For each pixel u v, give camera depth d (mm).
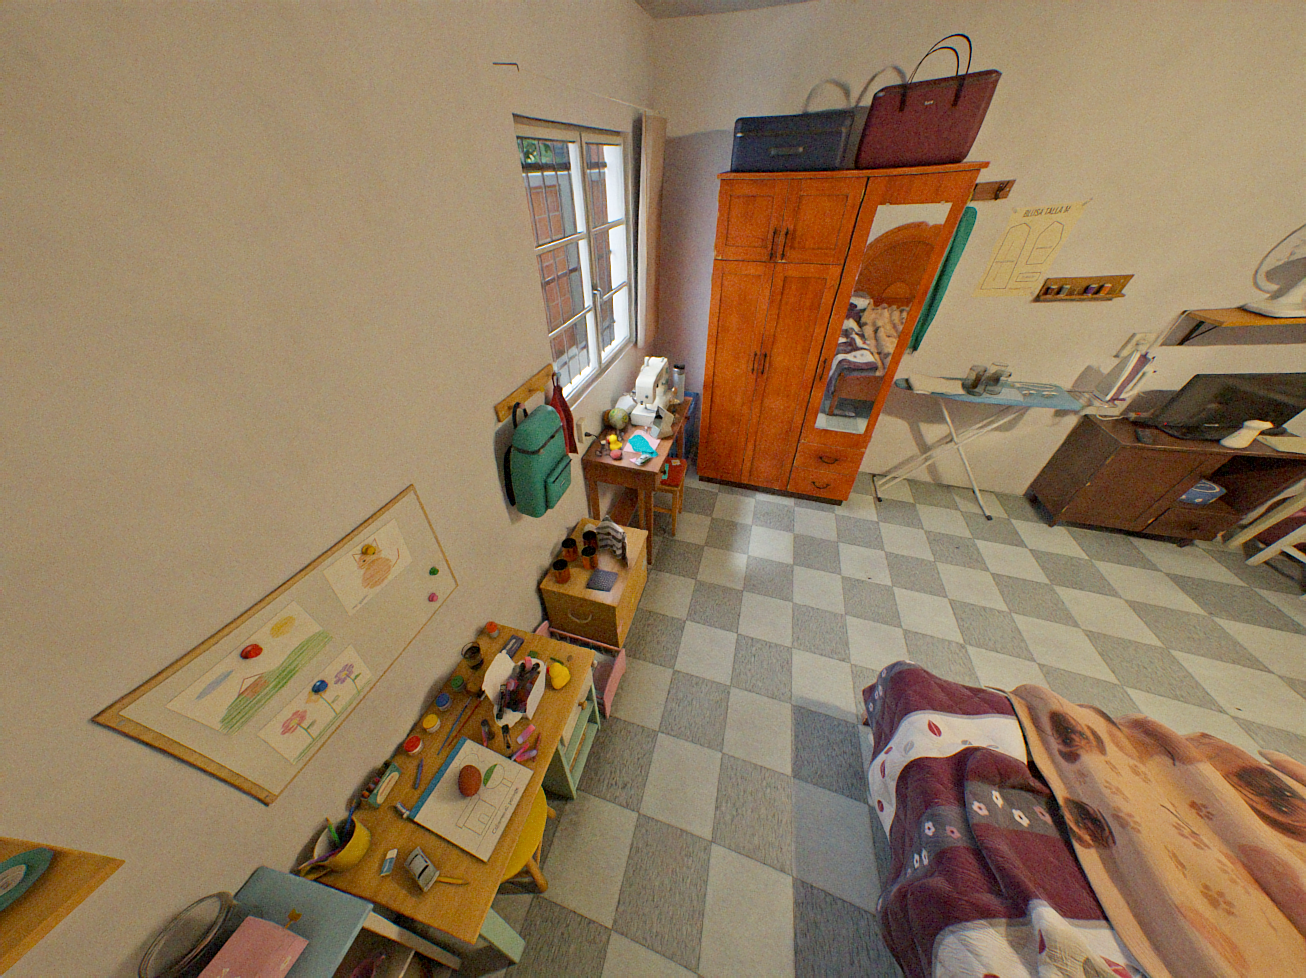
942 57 2132
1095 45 2045
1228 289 2376
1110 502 2727
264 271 782
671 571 2598
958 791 1301
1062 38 2049
